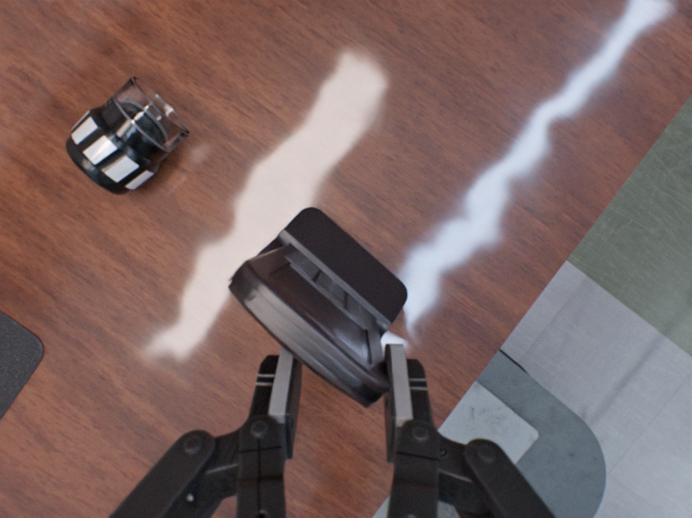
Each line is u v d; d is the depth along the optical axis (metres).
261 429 0.149
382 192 0.309
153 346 0.317
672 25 0.301
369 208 0.310
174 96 0.306
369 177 0.308
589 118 0.305
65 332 0.316
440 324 0.314
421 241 0.311
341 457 0.321
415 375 0.177
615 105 0.304
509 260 0.311
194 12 0.303
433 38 0.303
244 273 0.159
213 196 0.310
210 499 0.150
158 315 0.315
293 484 0.322
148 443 0.321
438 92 0.305
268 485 0.129
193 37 0.304
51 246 0.313
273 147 0.308
